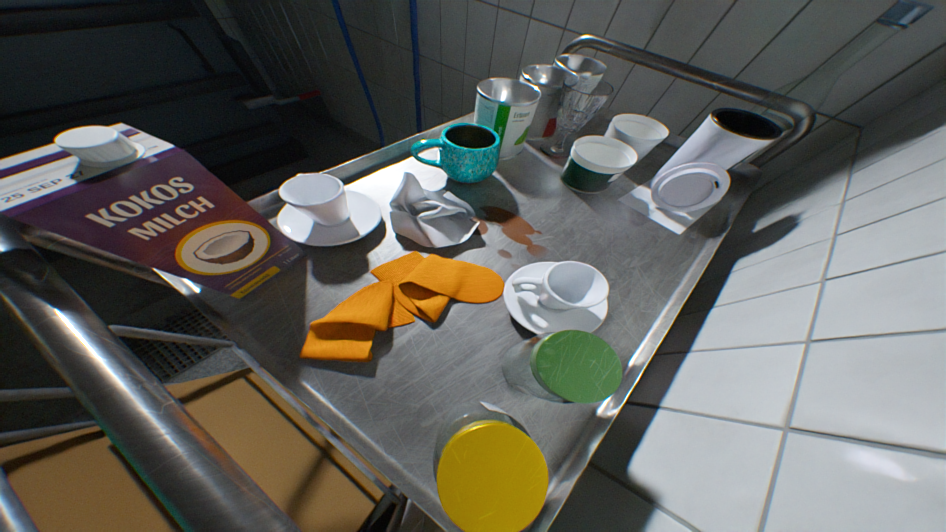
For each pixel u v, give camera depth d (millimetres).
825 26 447
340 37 1098
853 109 497
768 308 303
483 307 333
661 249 420
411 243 376
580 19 621
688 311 435
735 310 345
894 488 134
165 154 180
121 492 504
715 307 389
